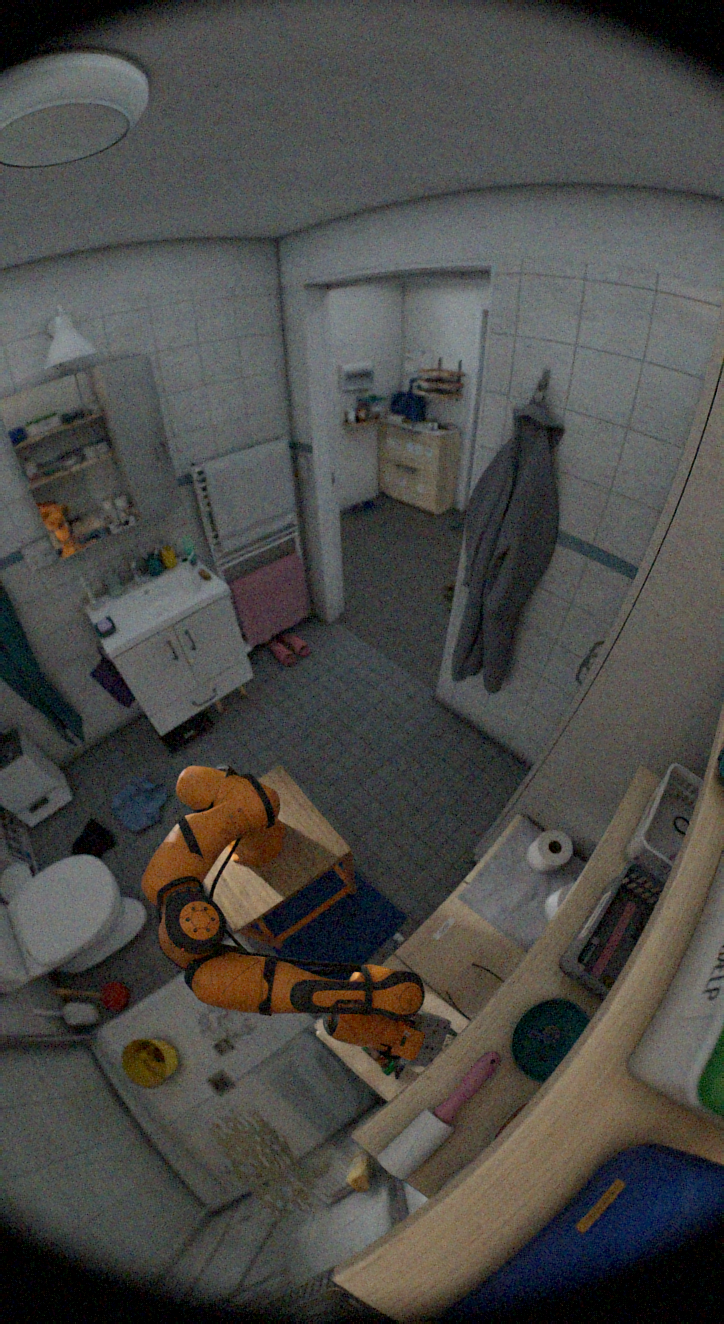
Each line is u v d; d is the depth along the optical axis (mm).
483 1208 98
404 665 2503
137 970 1229
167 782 1917
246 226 1033
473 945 875
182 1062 966
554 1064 346
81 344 944
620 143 299
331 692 2358
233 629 1861
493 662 1631
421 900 1502
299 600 2580
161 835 1703
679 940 224
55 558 1440
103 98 151
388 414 3717
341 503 4108
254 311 1448
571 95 209
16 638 1341
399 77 240
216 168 526
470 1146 278
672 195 404
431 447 3537
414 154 521
